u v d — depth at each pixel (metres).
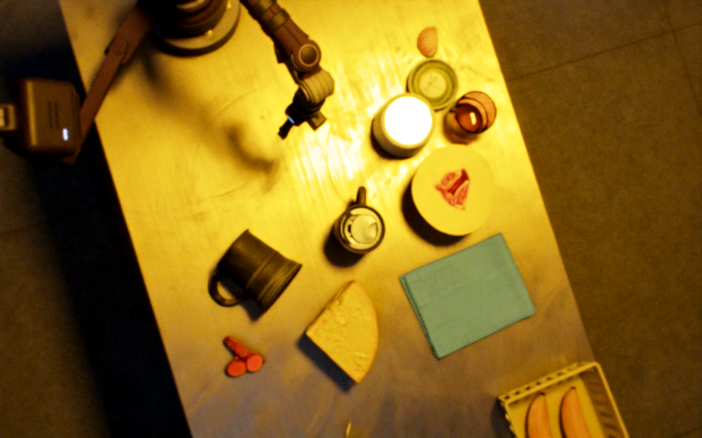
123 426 2.099
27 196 2.113
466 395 1.339
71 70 2.145
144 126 1.315
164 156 1.315
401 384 1.330
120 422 2.099
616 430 1.361
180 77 1.326
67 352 2.097
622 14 2.311
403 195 1.351
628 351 2.248
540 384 1.349
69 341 2.100
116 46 1.175
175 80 1.325
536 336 1.358
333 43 1.356
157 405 2.111
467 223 1.272
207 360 1.301
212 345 1.303
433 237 1.351
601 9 2.306
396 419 1.325
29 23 2.142
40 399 2.083
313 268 1.328
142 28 1.200
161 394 2.114
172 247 1.307
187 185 1.316
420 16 1.374
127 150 1.310
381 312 1.334
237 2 1.297
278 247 1.324
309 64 0.962
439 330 1.335
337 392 1.318
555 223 2.251
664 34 2.320
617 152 2.283
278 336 1.315
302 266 1.289
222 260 1.239
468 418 1.337
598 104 2.286
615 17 2.309
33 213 2.112
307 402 1.312
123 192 1.305
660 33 2.319
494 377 1.346
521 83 2.268
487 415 1.341
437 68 1.360
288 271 1.228
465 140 1.368
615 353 2.244
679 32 2.325
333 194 1.339
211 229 1.315
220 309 1.308
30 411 2.078
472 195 1.275
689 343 2.267
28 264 2.102
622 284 2.259
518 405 1.343
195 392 1.296
